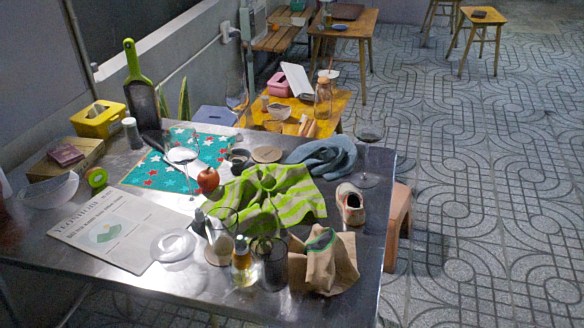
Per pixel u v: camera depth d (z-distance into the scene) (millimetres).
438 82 3395
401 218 1819
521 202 2241
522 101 3122
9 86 1355
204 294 901
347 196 1082
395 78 3465
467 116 2961
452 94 3227
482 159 2552
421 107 3072
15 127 1397
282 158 1294
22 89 1402
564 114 2963
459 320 1688
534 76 3454
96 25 2965
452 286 1818
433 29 4380
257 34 3011
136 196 1151
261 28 3065
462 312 1717
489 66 3625
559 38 4113
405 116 2973
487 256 1949
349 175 1223
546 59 3721
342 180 1205
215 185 1152
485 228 2091
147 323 1694
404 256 1953
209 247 1002
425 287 1815
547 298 1767
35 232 1056
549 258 1937
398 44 4063
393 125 2878
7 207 1131
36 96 1457
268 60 3750
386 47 4007
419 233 2068
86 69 1648
